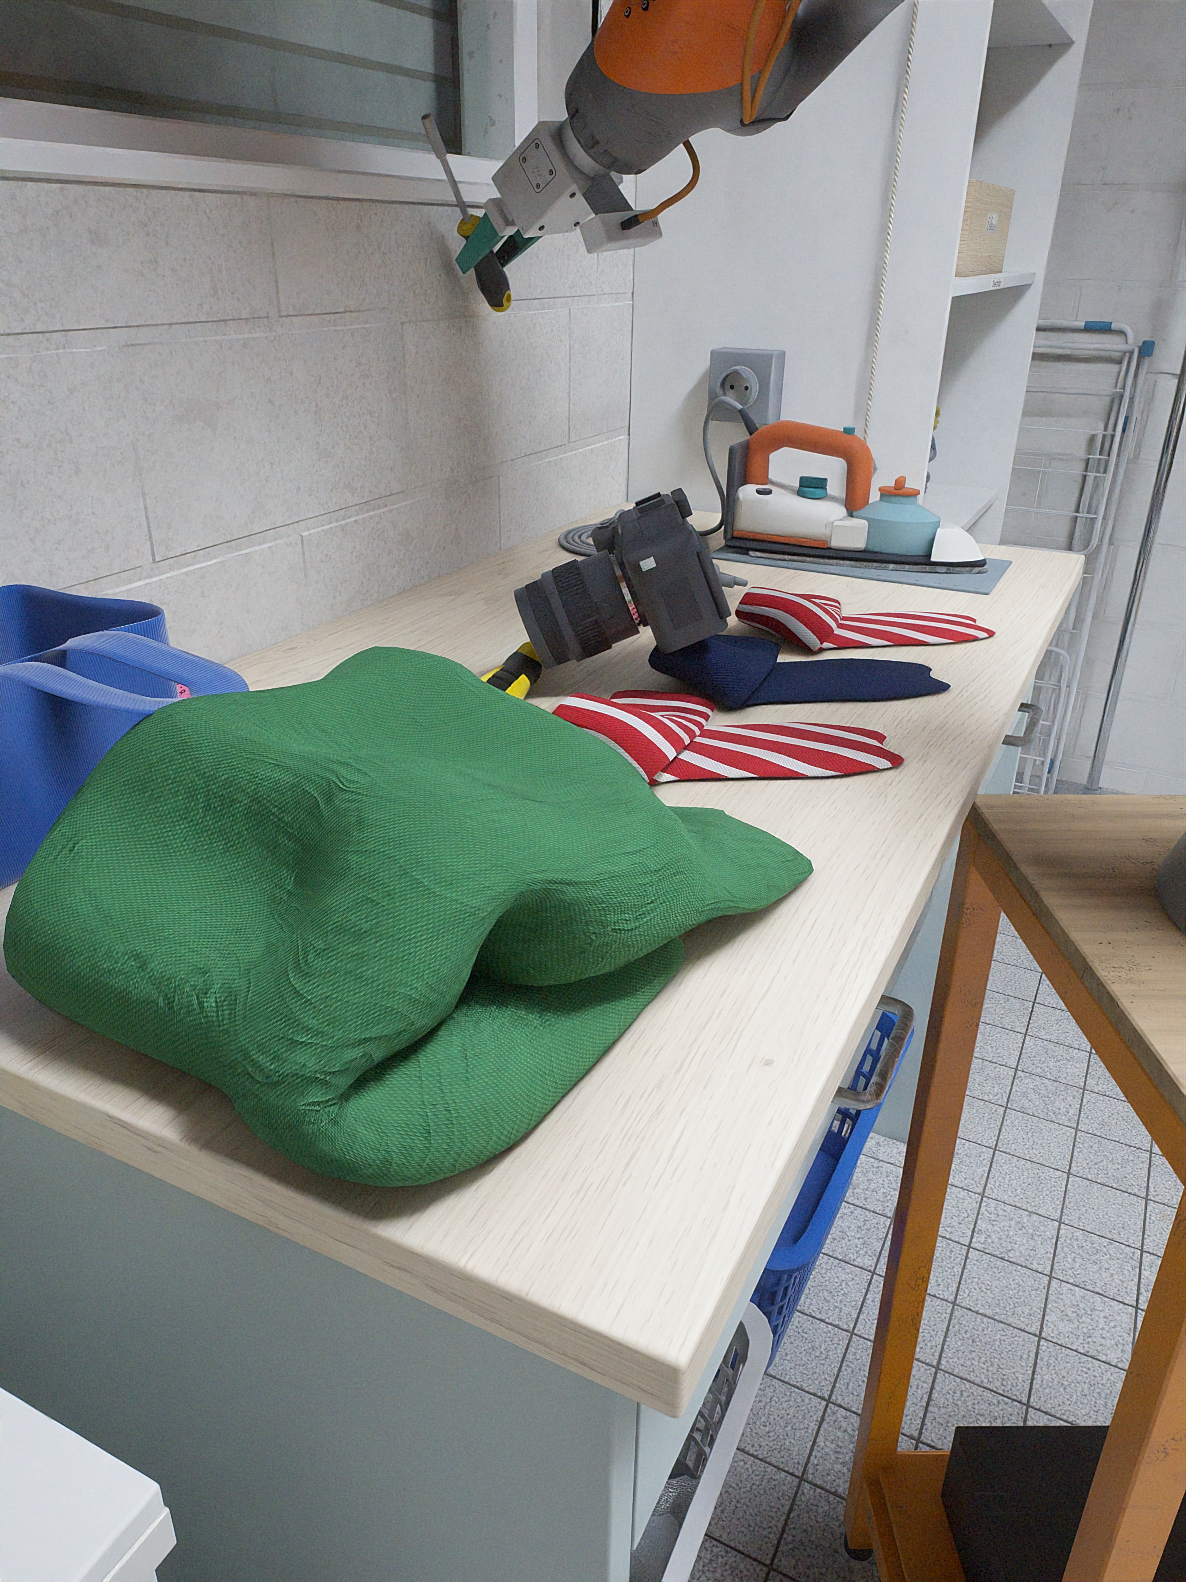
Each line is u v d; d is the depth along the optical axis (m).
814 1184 1.640
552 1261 0.398
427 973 0.398
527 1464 0.441
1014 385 2.017
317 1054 0.389
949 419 2.086
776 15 0.861
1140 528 2.388
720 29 0.851
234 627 0.956
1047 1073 1.875
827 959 0.568
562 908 0.439
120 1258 0.529
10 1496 0.373
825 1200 1.274
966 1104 1.805
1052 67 1.820
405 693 0.613
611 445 1.508
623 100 0.917
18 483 0.752
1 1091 0.499
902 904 0.617
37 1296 0.587
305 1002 0.408
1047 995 2.071
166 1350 0.544
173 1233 0.498
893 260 1.319
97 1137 0.476
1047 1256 1.536
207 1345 0.523
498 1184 0.430
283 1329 0.486
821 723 0.848
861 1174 1.666
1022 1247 1.549
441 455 1.170
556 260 1.291
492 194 1.146
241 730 0.527
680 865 0.493
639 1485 0.458
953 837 0.726
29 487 0.760
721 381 1.401
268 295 0.916
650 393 1.512
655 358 1.490
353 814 0.467
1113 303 2.258
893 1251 1.012
